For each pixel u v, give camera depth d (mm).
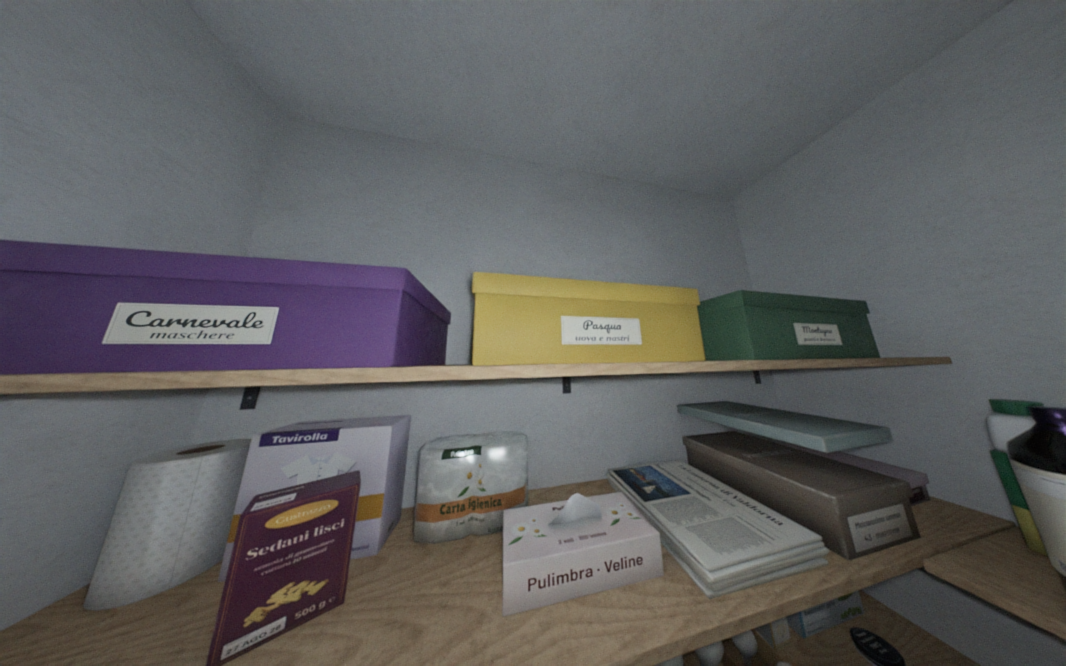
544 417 607
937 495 504
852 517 369
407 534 421
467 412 568
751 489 487
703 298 819
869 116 610
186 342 240
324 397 509
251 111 536
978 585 311
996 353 447
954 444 486
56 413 309
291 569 278
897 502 397
